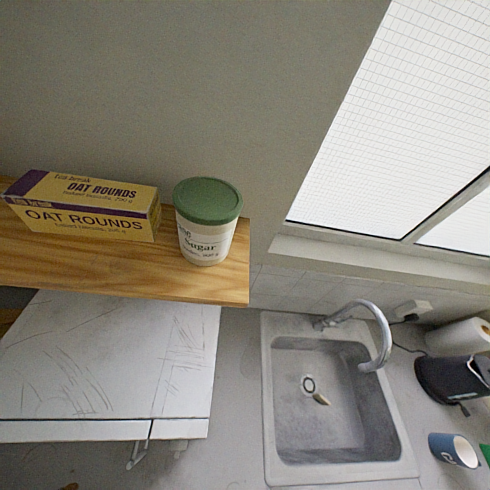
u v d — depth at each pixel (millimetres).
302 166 373
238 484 541
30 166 376
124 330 476
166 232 387
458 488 641
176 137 334
